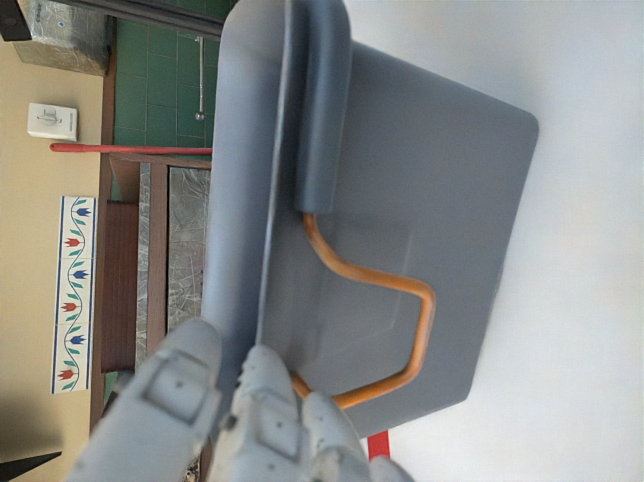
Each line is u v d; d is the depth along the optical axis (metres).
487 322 0.201
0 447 1.021
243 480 0.055
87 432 1.109
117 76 1.288
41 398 1.074
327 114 0.108
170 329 0.790
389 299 0.159
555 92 0.174
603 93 0.156
